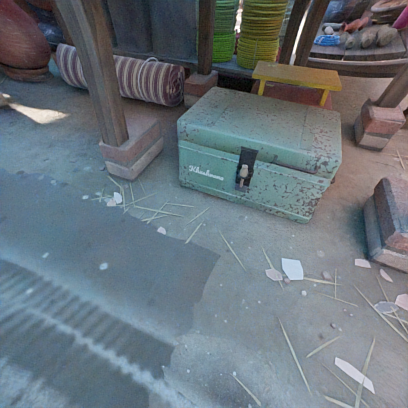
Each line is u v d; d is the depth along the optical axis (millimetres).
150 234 671
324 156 565
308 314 537
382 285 595
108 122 675
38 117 1135
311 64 1148
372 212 693
